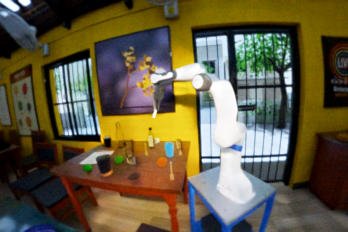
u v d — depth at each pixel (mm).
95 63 1406
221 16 1097
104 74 1385
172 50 1234
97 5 1224
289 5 948
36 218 582
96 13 1300
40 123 1773
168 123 1370
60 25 1413
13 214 586
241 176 611
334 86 973
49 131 1752
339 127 1036
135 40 1259
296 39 1060
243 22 1089
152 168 769
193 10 1130
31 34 1192
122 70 1339
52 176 1252
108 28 1307
